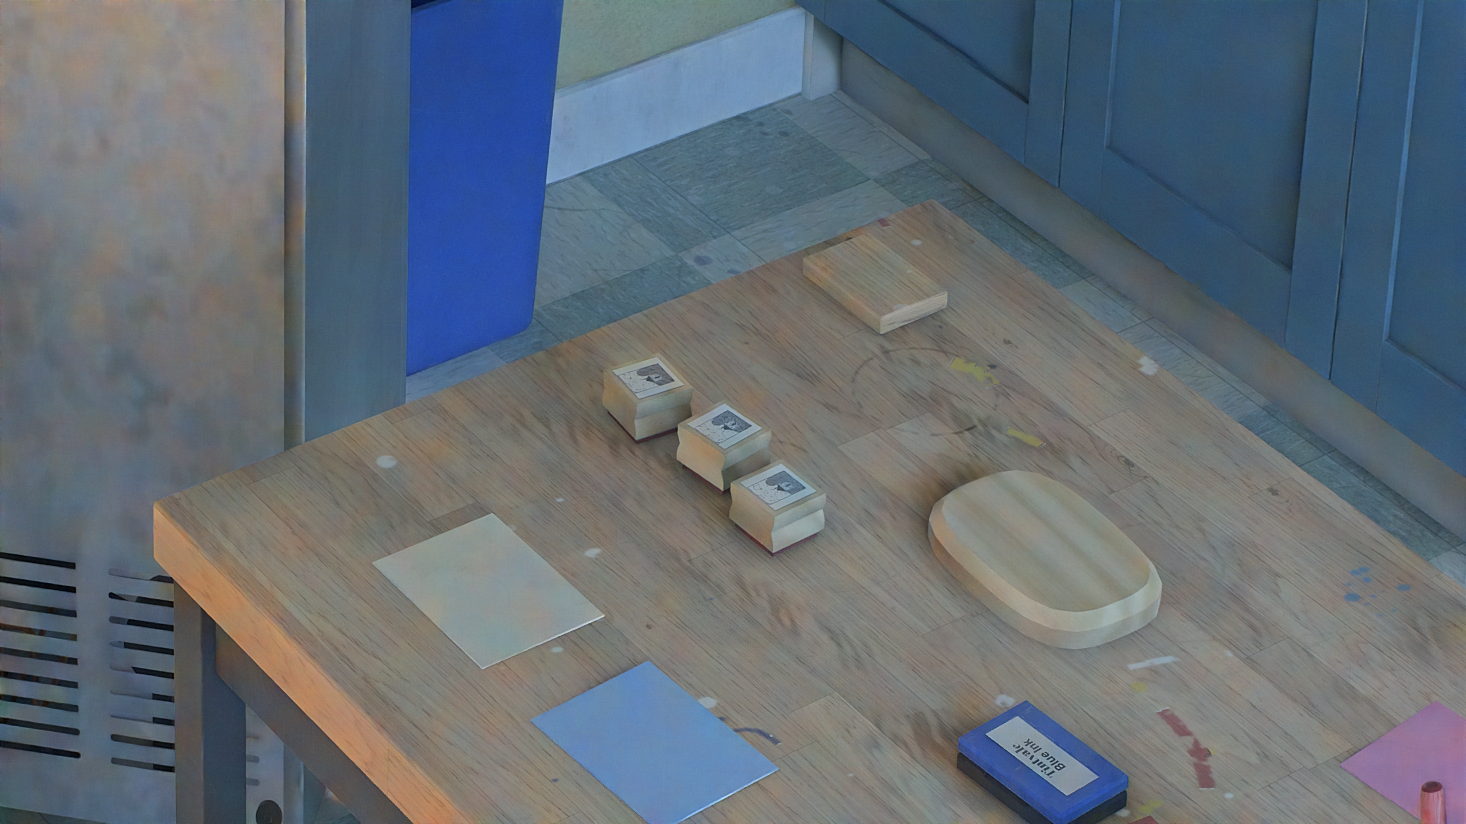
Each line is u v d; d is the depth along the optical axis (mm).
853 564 3203
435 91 4883
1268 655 3132
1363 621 3170
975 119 5277
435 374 5029
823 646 3120
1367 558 3235
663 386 3321
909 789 2991
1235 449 3345
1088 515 3227
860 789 2989
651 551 3206
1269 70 4850
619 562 3193
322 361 4157
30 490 4180
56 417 4146
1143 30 5008
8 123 4040
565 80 5360
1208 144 4956
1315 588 3201
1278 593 3194
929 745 3032
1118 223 5100
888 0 5381
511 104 4960
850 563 3203
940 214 3609
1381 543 3251
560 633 3117
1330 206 4803
